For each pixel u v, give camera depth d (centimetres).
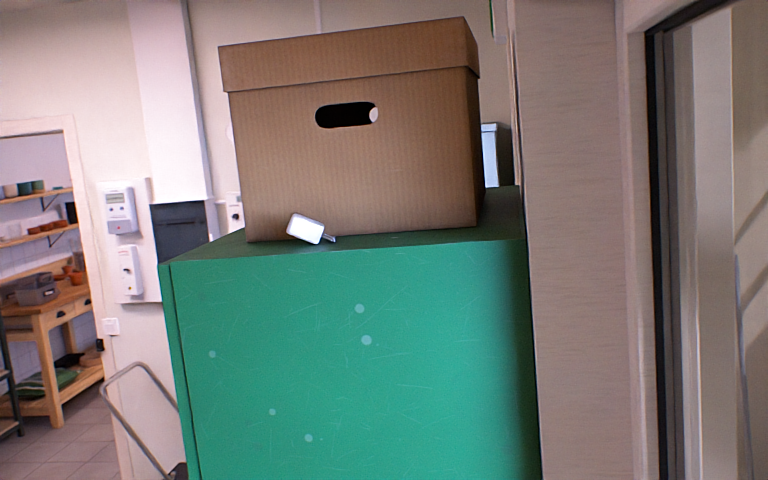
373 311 85.6
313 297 86.5
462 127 90.8
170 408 353.9
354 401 88.0
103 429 513.4
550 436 79.5
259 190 96.8
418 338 85.2
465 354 84.6
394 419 87.6
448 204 92.8
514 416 85.0
